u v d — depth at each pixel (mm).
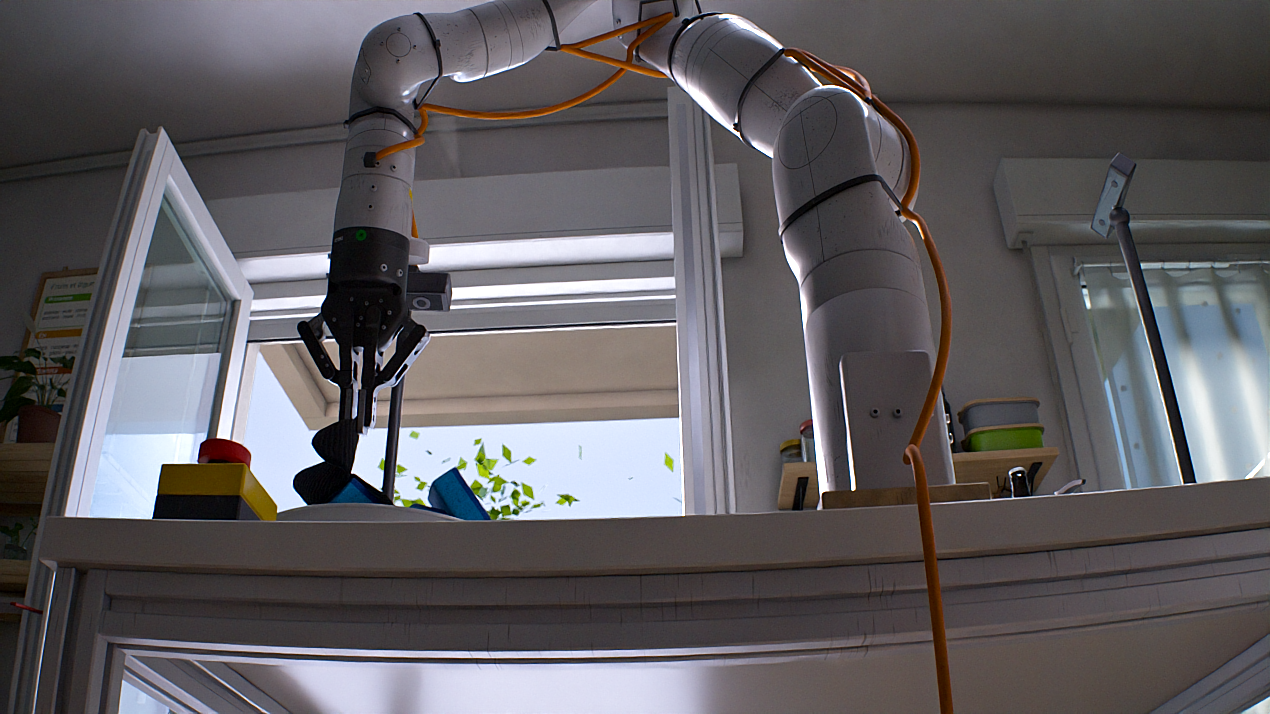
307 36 2752
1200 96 2940
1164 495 602
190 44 2739
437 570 602
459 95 2977
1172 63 2831
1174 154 2893
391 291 953
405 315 952
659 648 586
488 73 1047
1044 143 2926
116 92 2867
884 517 606
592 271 2778
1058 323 2616
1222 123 2949
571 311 2867
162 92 2886
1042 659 826
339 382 939
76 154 3079
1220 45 2754
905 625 584
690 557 600
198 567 606
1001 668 840
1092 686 935
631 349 4186
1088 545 600
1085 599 584
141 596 608
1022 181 2718
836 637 583
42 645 1608
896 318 696
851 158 753
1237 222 2636
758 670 798
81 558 608
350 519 800
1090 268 2668
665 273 2763
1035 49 2820
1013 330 2631
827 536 602
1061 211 2665
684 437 1791
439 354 4193
